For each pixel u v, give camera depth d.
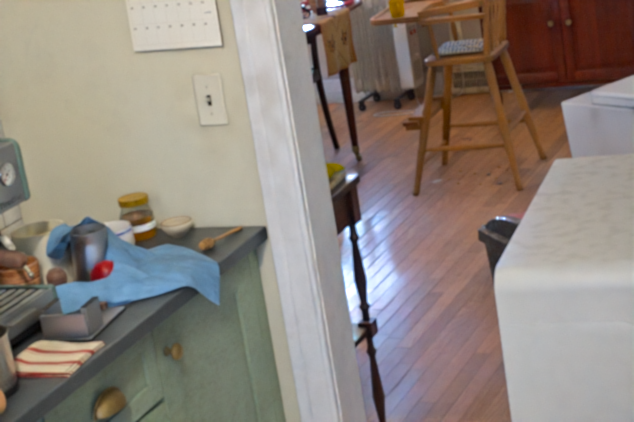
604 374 3.013
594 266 2.981
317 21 6.895
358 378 3.611
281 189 3.380
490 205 6.505
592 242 3.101
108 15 3.429
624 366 2.996
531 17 7.786
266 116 3.338
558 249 3.093
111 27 3.436
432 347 5.095
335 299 3.505
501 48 6.726
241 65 3.316
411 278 5.778
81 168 3.584
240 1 3.272
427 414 4.597
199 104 3.404
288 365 3.533
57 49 3.509
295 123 3.340
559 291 2.992
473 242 6.071
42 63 3.536
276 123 3.334
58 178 3.618
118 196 3.569
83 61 3.492
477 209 6.479
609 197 3.368
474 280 5.651
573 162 3.675
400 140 7.801
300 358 3.491
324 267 3.456
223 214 3.474
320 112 8.694
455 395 4.697
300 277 3.431
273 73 3.300
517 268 3.033
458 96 8.540
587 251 3.054
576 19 7.700
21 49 3.546
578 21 7.700
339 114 8.571
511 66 6.877
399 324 5.343
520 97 6.928
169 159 3.484
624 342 2.981
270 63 3.295
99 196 3.589
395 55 8.429
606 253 3.026
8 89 3.595
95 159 3.562
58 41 3.501
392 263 5.980
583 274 2.979
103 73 3.481
